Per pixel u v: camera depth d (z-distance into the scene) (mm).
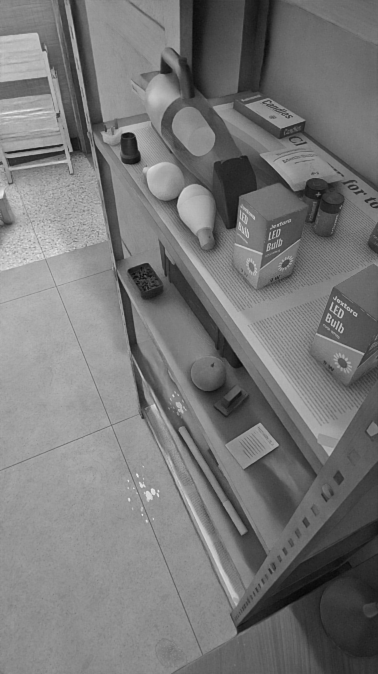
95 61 1639
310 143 859
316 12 258
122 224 2167
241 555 1102
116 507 1637
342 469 410
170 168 701
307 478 828
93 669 1336
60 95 2815
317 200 670
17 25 2577
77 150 3257
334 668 697
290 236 562
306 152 789
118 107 1570
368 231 688
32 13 2567
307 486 819
